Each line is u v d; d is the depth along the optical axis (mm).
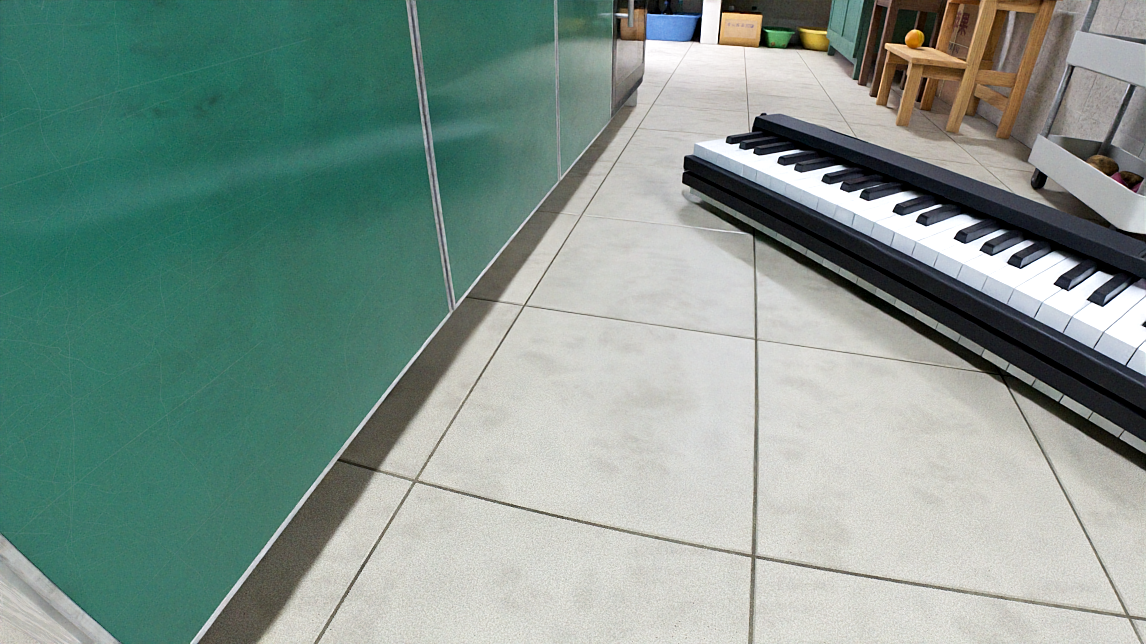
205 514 311
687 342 717
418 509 500
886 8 2202
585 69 1043
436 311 590
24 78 188
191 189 276
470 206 636
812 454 550
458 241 619
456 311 783
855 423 586
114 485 251
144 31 234
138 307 255
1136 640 365
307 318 388
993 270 631
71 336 223
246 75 299
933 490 503
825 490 511
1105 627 376
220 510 323
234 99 294
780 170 927
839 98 2033
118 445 251
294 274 368
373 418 601
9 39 180
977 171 1329
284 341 367
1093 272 624
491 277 862
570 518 495
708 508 499
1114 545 437
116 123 229
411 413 608
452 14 520
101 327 237
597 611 417
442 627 404
